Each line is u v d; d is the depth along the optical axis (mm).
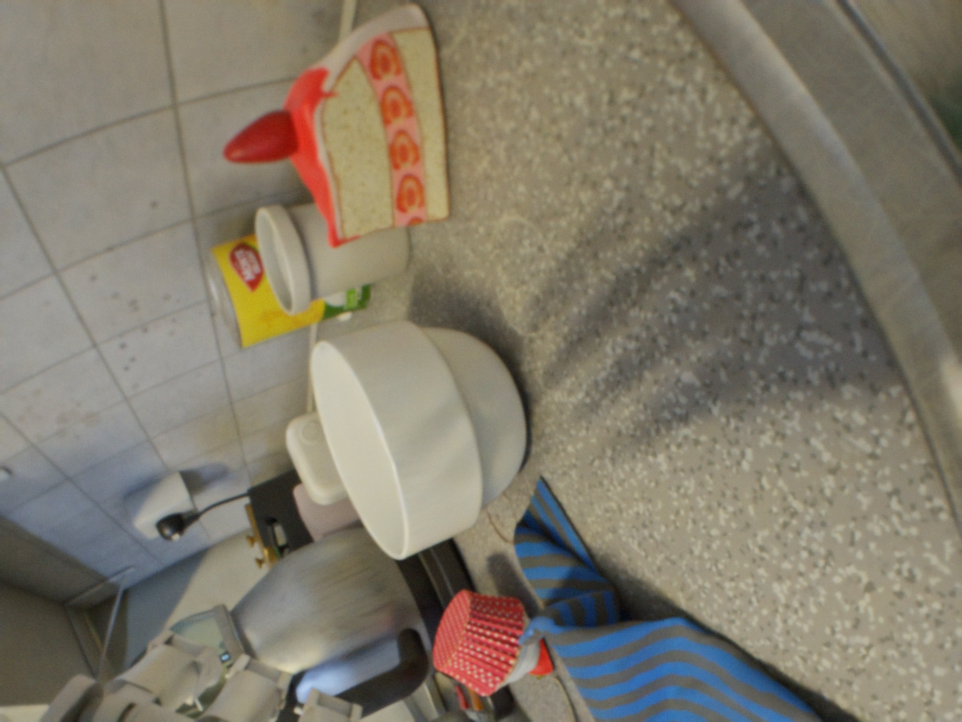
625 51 116
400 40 160
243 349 492
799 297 130
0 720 108
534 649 391
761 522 189
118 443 527
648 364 194
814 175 101
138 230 281
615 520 266
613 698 282
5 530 539
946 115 73
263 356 523
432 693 795
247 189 296
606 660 265
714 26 90
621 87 127
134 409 486
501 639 373
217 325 433
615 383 215
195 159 249
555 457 282
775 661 216
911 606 150
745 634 225
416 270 297
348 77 163
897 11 69
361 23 192
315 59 214
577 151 158
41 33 126
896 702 171
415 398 235
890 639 163
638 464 230
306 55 208
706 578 230
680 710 286
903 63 70
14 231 221
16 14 112
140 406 488
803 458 160
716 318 158
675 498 222
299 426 451
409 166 208
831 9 69
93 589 877
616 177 153
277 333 357
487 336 275
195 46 173
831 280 119
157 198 264
